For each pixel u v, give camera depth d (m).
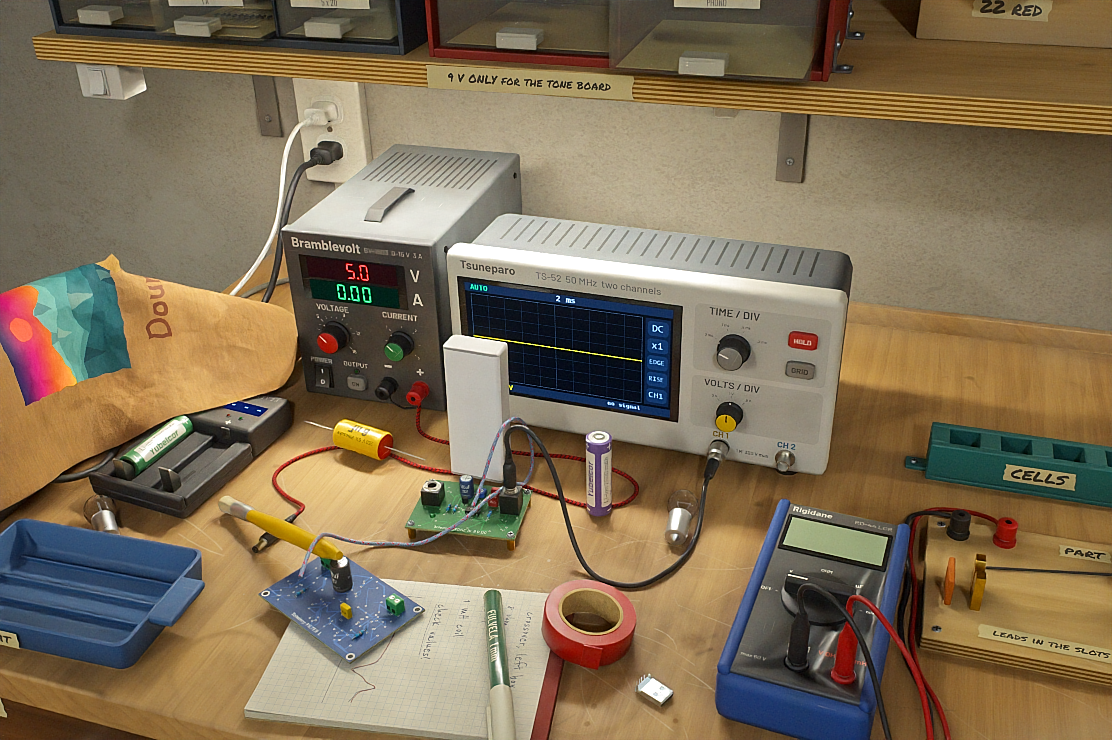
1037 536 0.762
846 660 0.609
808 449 0.822
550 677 0.668
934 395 0.944
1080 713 0.642
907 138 0.971
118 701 0.670
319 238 0.878
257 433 0.876
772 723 0.626
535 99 1.060
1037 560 0.740
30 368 0.831
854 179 1.003
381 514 0.820
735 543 0.782
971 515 0.803
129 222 1.292
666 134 1.037
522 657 0.684
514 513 0.795
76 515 0.828
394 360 0.894
